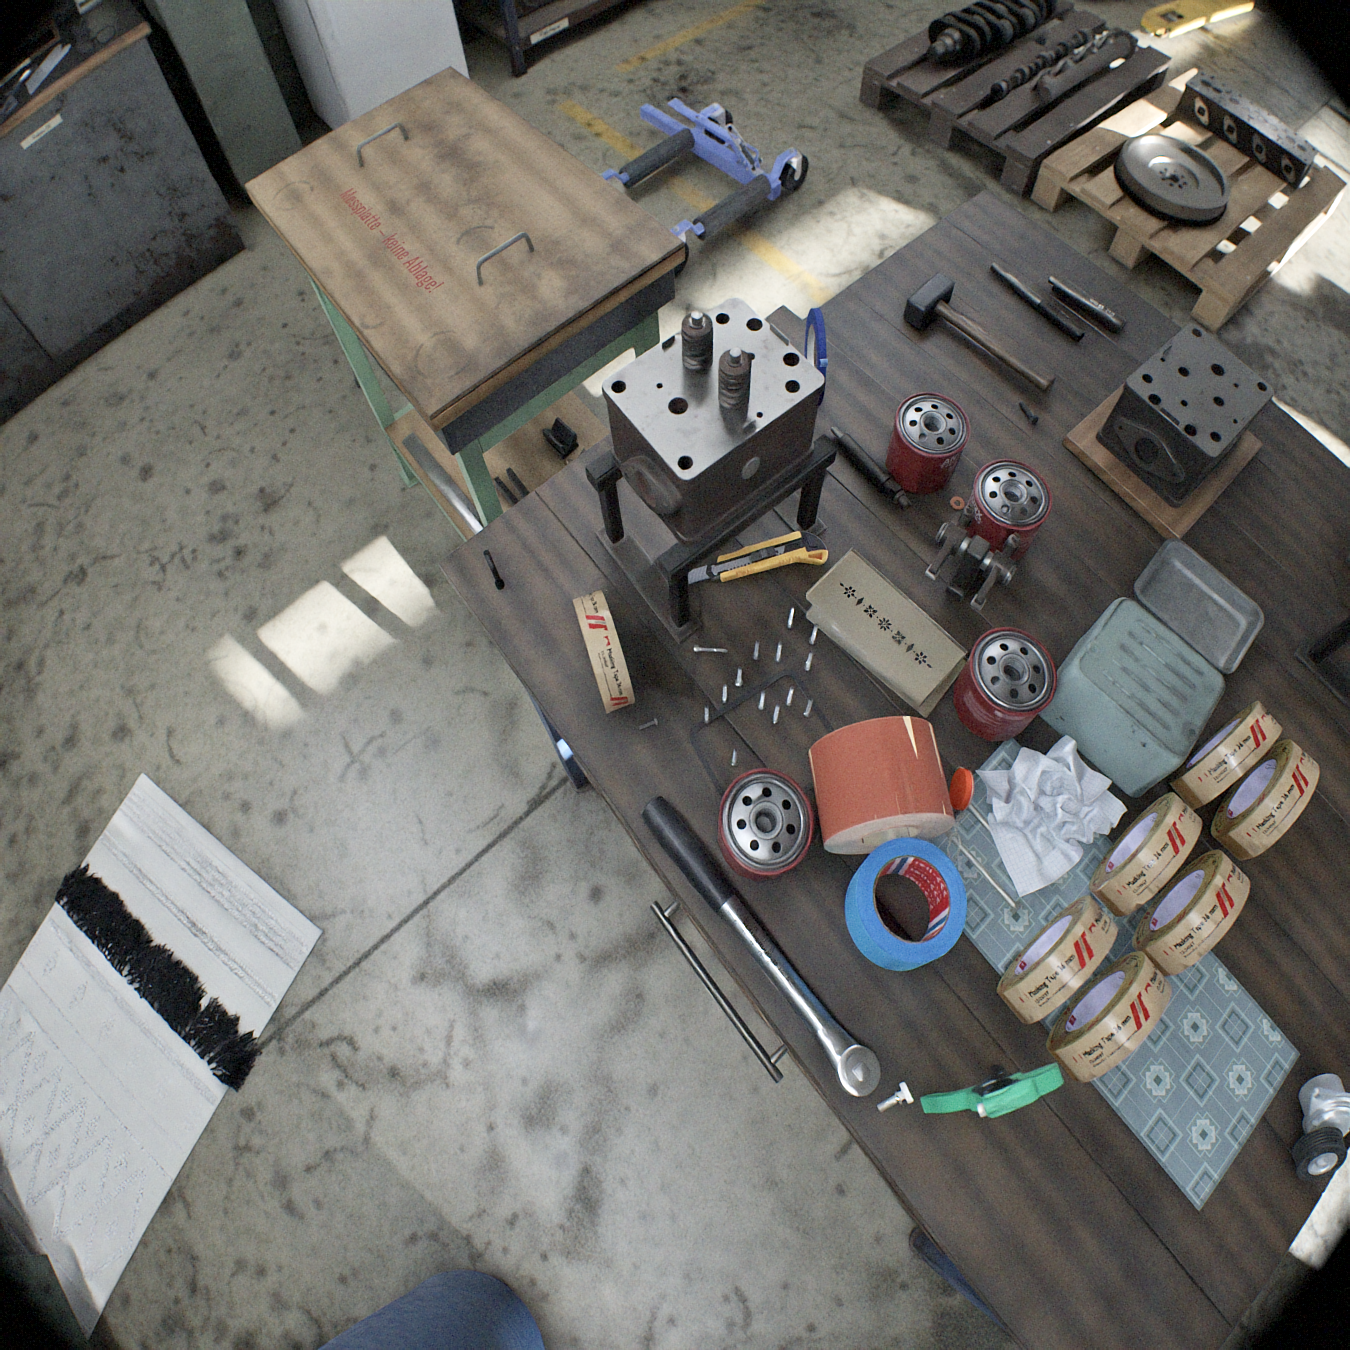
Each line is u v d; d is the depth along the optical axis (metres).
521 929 1.671
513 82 3.070
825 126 2.796
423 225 1.326
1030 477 0.932
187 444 2.338
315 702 1.931
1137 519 1.066
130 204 2.310
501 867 1.730
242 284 2.648
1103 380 1.175
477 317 1.214
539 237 1.287
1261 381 1.000
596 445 1.102
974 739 0.887
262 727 1.912
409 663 1.959
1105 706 0.794
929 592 0.970
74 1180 1.478
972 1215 0.691
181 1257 1.420
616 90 2.984
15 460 2.392
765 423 0.776
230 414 2.375
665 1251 1.402
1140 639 0.809
